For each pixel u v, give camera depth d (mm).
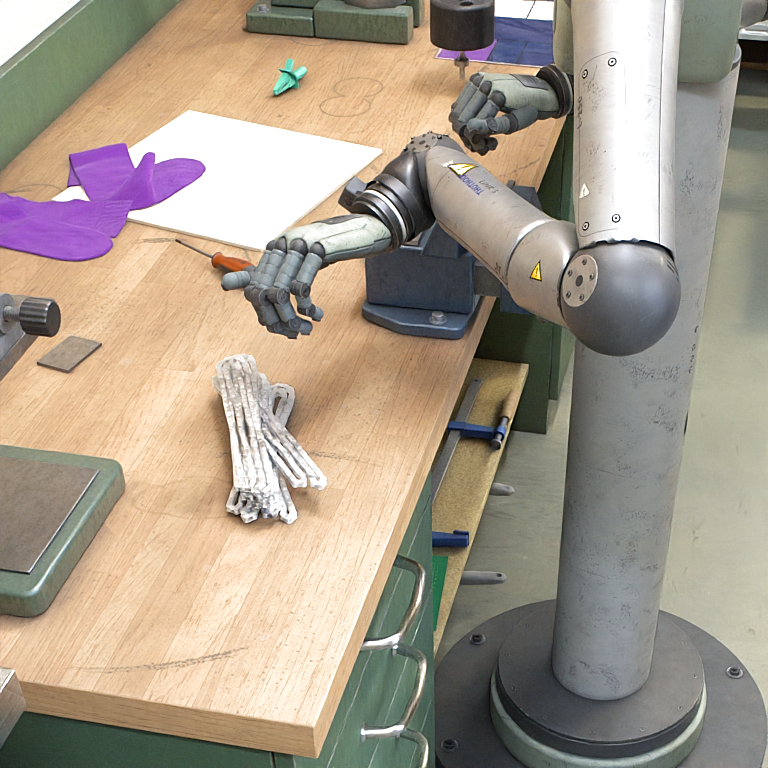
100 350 1407
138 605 1119
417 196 1241
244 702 1039
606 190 1020
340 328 1438
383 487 1236
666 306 1024
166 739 1083
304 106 1864
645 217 1016
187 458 1269
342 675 1086
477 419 2451
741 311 3044
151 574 1148
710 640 2195
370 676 1305
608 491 1698
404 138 1788
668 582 2372
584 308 1024
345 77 1939
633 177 1017
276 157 1734
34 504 1167
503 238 1126
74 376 1371
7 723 951
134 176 1633
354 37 2035
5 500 1171
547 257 1069
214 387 1312
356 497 1225
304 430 1302
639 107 1021
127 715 1059
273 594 1129
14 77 1711
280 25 2046
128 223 1613
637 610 1848
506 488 2452
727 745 2029
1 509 1162
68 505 1166
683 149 1380
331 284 1506
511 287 1118
